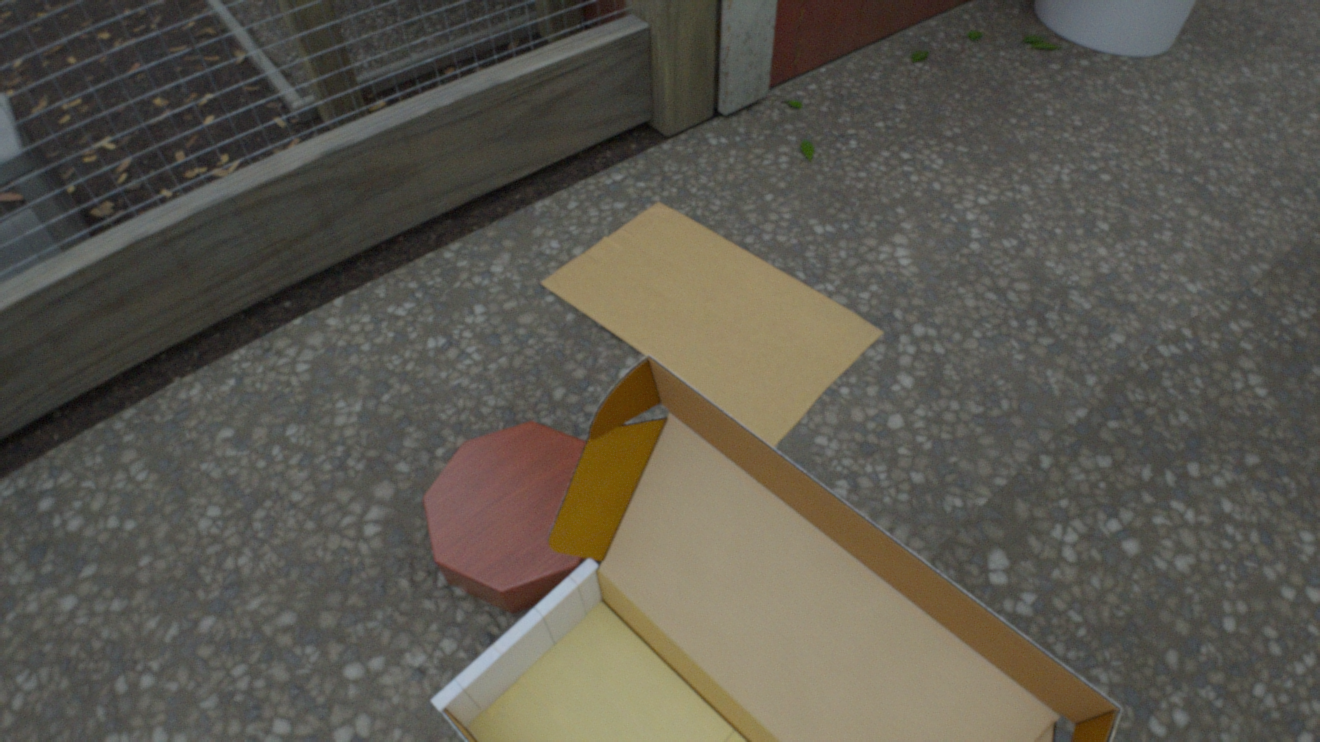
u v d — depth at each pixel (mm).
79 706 548
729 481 487
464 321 821
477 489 632
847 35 1156
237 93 1136
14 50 1293
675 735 551
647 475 528
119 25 1324
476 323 819
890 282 862
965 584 629
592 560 574
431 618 609
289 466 701
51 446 709
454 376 772
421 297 844
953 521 668
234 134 1061
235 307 794
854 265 880
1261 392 760
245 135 1058
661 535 528
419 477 695
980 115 1089
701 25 948
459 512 618
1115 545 650
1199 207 961
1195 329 818
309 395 755
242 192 722
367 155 791
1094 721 349
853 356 788
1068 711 370
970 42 1234
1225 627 598
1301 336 813
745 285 854
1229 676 571
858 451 715
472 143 871
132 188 980
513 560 592
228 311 791
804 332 809
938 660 419
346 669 580
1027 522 666
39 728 533
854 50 1207
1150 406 749
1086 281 866
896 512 674
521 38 1230
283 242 787
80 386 720
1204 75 1195
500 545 600
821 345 797
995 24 1280
